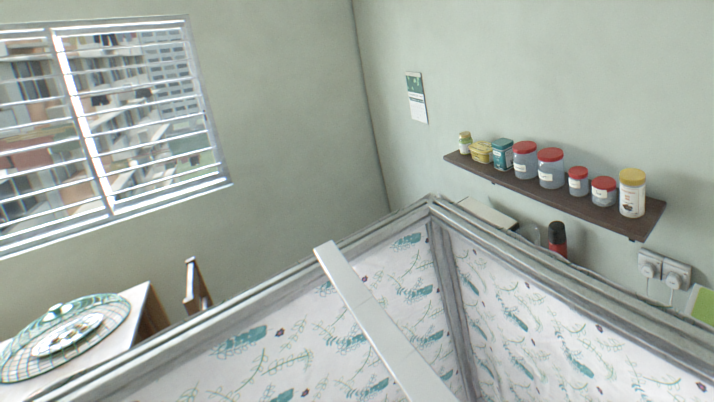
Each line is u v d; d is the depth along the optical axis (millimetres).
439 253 718
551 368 593
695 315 737
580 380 538
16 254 1193
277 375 483
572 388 558
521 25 1221
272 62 2049
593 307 413
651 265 964
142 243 1541
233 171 1887
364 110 2587
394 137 2336
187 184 1789
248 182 1953
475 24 1411
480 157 1340
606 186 942
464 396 837
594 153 1097
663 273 949
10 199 1204
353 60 2497
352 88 2501
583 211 939
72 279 1329
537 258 511
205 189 1803
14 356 867
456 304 772
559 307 543
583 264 1234
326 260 502
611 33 969
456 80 1598
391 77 2158
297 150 2192
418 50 1815
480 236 577
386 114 2358
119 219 1491
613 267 1129
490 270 658
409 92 1982
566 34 1086
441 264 723
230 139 1873
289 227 2151
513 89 1320
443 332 782
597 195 946
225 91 1846
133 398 345
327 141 2359
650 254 987
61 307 1009
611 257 1128
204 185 1814
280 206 2106
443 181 1919
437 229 712
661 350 352
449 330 786
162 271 1605
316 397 535
